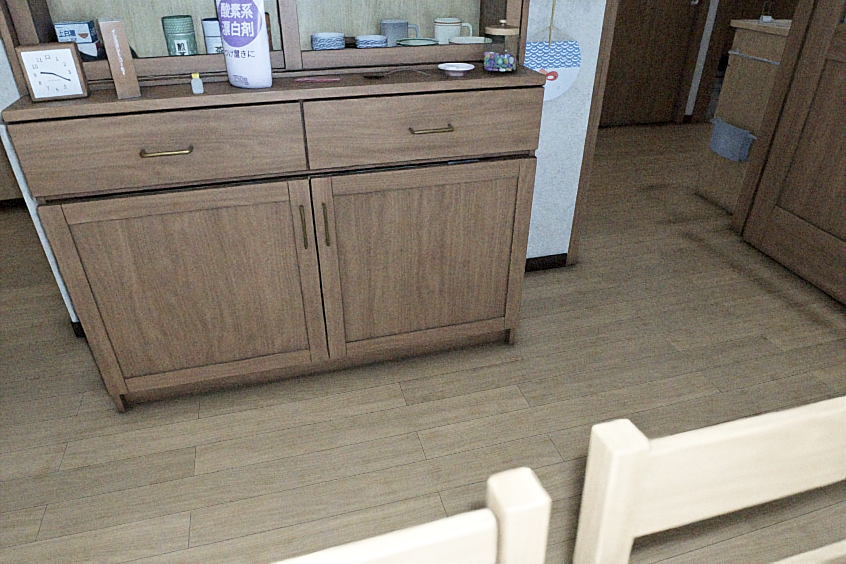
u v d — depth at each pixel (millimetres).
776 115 2372
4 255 2486
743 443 453
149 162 1289
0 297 2186
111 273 1406
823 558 576
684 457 441
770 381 1774
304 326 1649
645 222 2796
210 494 1406
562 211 2266
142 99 1221
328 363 1803
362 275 1613
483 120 1463
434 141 1456
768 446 463
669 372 1814
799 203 2300
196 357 1602
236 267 1493
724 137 2763
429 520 1346
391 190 1501
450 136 1461
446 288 1719
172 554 1263
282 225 1467
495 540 388
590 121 2087
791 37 2263
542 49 1862
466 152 1497
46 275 2335
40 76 1185
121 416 1636
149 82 1331
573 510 1370
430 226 1591
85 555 1255
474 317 1810
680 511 469
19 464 1476
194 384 1704
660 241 2617
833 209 2150
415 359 1871
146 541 1290
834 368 1828
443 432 1592
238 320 1577
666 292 2233
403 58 1470
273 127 1326
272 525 1332
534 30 1854
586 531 466
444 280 1702
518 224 1662
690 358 1876
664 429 1600
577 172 2189
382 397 1714
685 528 1324
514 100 1458
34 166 1224
